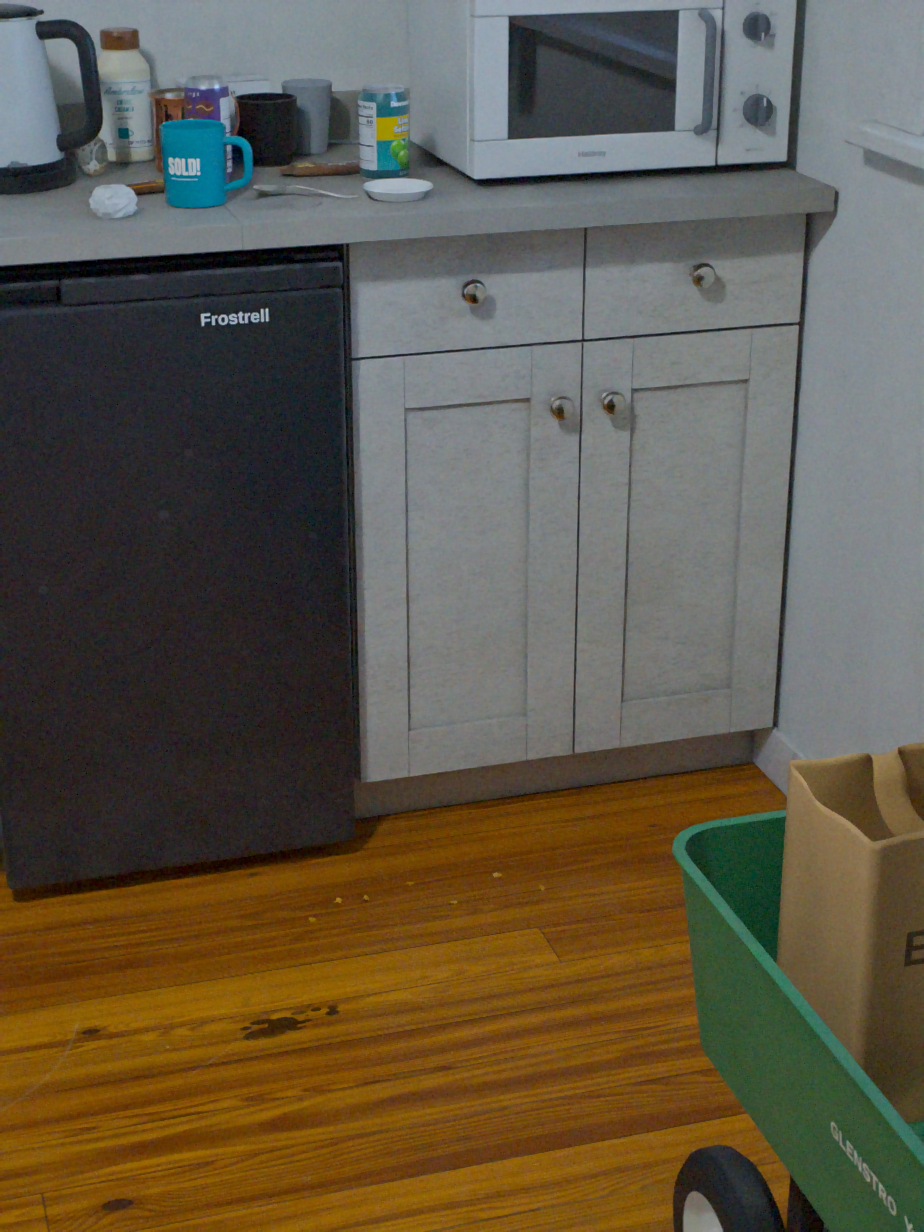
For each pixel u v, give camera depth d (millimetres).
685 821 2925
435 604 2773
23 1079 2352
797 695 2941
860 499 2682
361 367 2606
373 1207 2142
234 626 2633
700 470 2815
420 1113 2292
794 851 1841
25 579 2526
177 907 2706
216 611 2617
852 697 2771
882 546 2638
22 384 2434
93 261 2481
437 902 2717
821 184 2644
